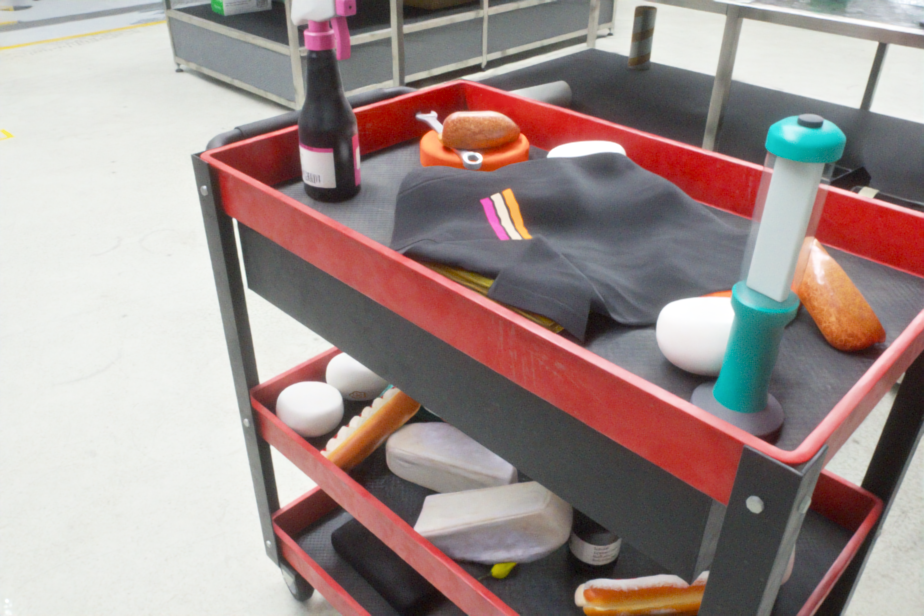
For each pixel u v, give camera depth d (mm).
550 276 736
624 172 931
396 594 1168
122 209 2707
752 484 508
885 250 832
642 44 3041
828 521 1007
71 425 1752
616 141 1025
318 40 873
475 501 936
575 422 637
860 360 689
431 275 683
